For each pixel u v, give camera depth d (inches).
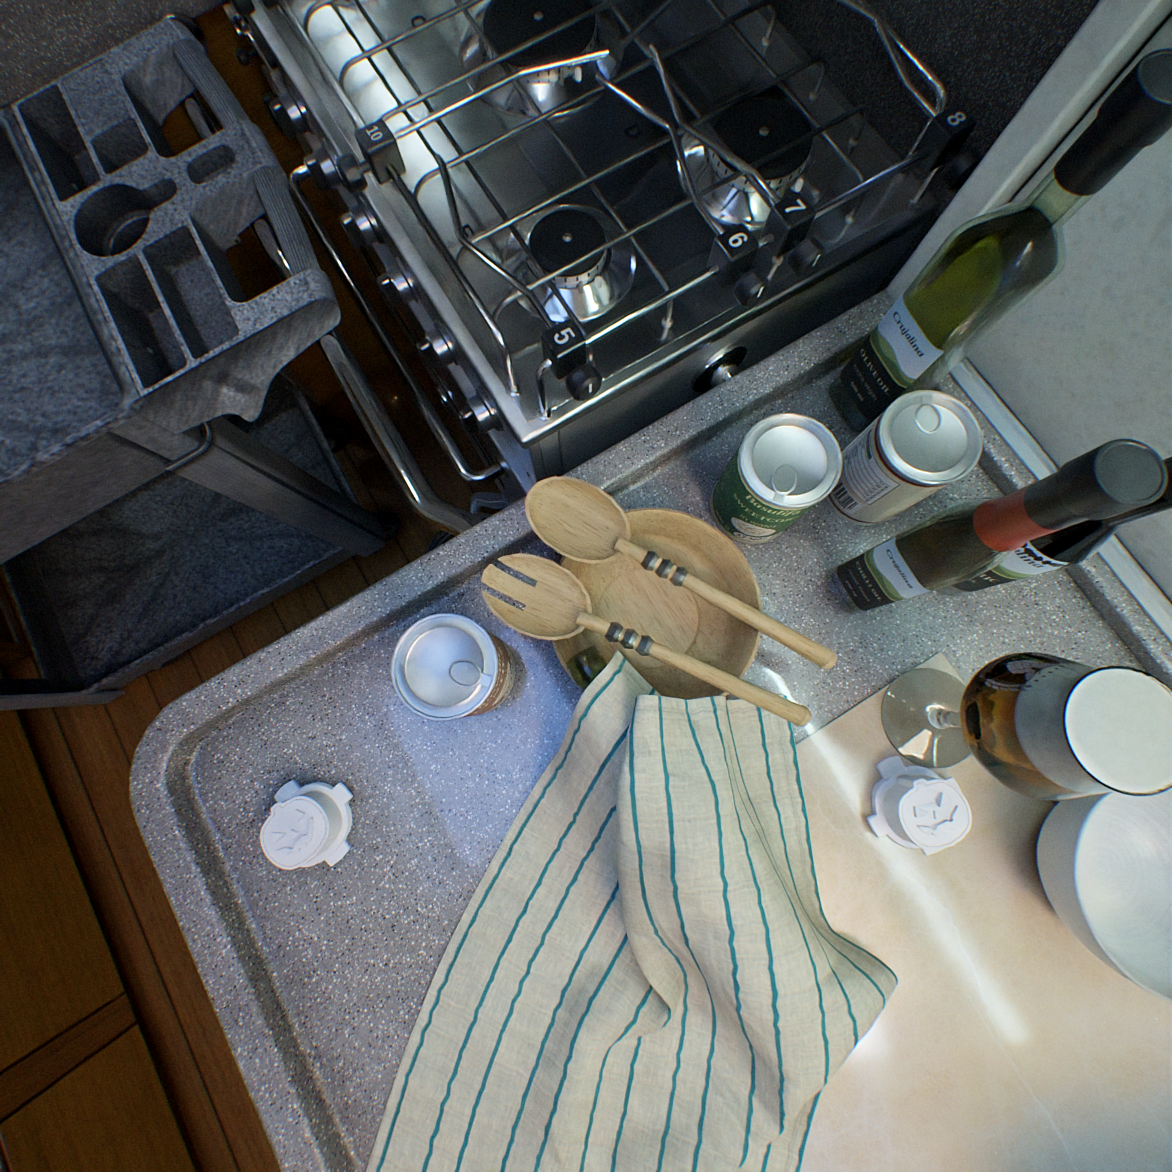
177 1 29.37
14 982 41.90
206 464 29.66
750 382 21.14
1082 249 16.29
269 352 25.62
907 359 17.69
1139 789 12.25
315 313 25.03
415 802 19.67
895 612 20.53
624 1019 17.32
